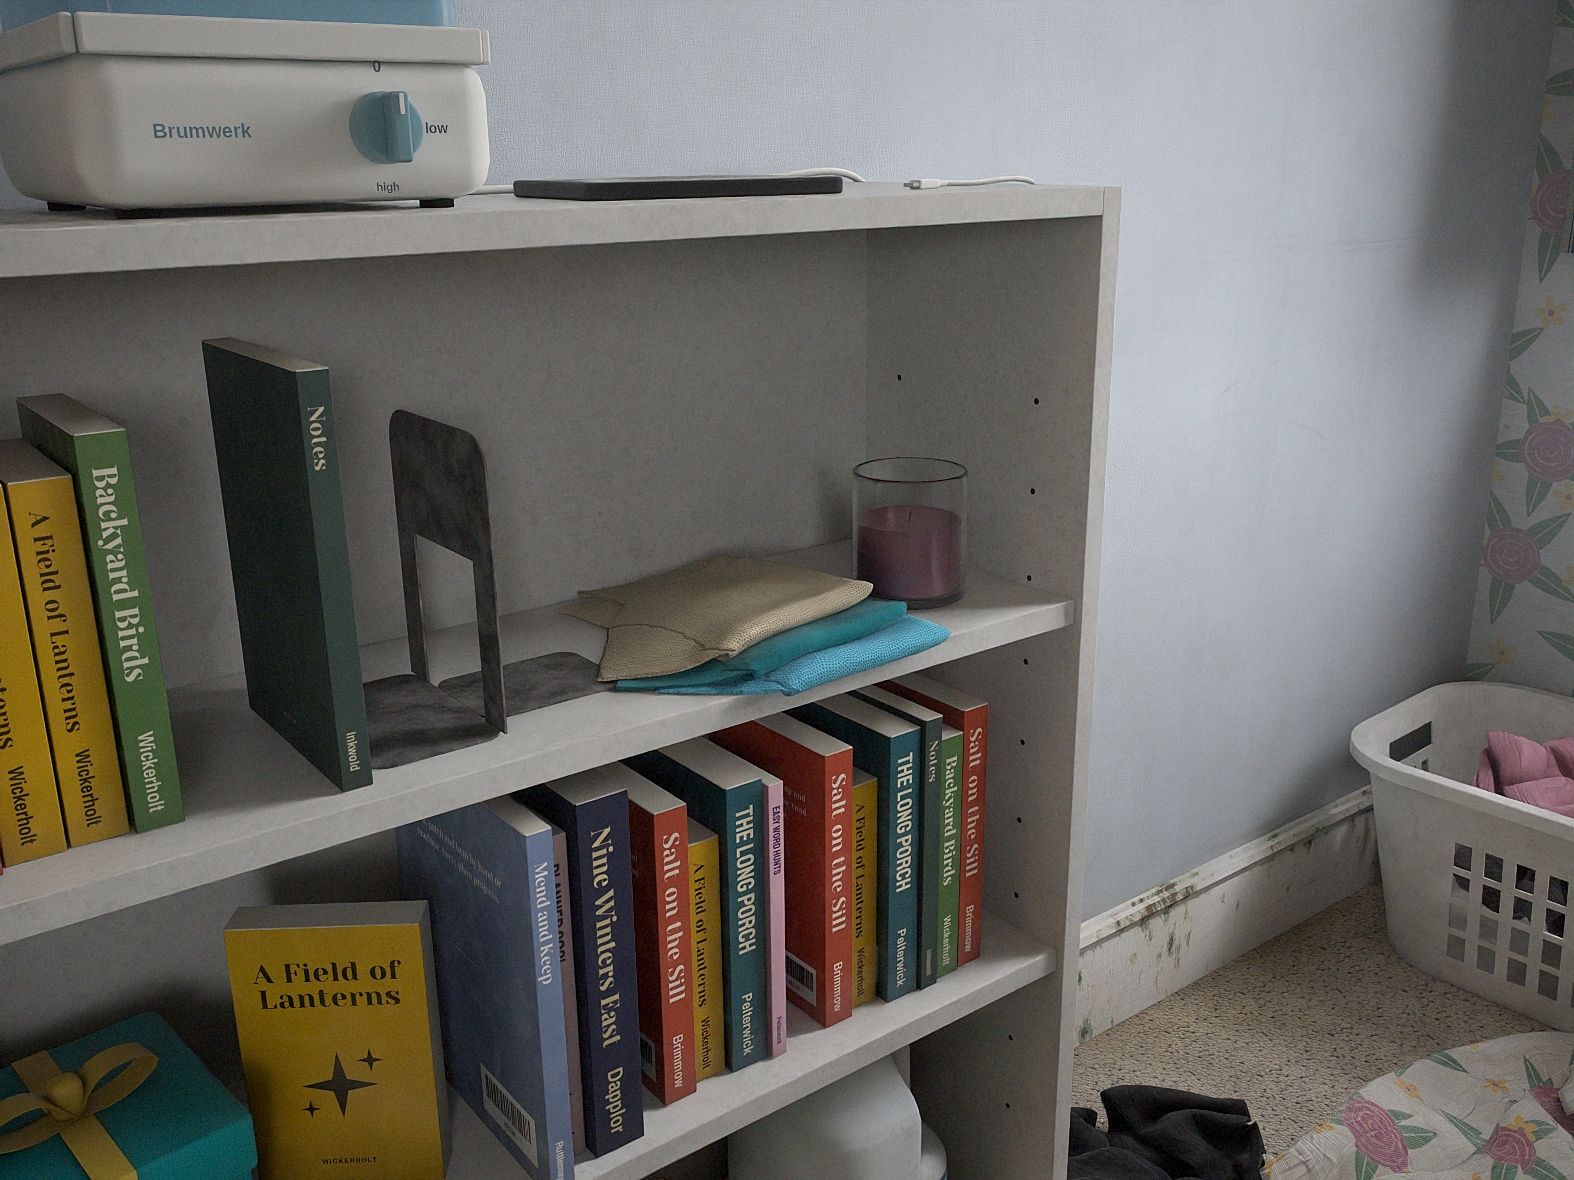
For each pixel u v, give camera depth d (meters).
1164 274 1.376
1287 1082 1.495
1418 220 1.625
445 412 0.916
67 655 0.632
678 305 1.004
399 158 0.638
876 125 1.122
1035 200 0.870
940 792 0.986
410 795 0.709
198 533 0.838
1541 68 1.713
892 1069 1.072
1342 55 1.468
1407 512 1.760
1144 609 1.479
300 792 0.707
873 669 0.886
